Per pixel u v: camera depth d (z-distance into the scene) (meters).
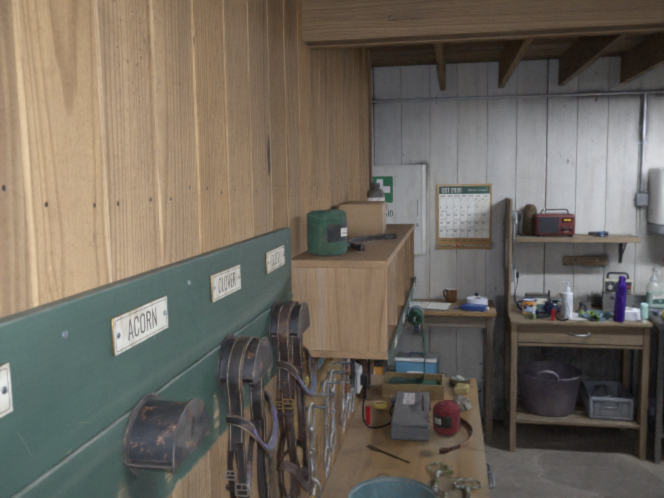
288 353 1.316
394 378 2.927
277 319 1.317
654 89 4.369
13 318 0.556
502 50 4.118
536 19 1.592
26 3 0.599
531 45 3.970
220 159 1.100
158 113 0.870
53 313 0.605
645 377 4.053
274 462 1.446
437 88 4.615
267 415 1.390
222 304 1.053
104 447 0.695
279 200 1.480
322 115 1.968
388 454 2.230
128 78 0.788
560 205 4.556
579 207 4.536
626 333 4.044
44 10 0.625
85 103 0.695
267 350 1.090
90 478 0.668
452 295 4.622
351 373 2.347
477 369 4.785
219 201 1.097
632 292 4.305
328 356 1.560
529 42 2.951
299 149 1.669
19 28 0.590
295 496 1.353
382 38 1.674
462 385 2.848
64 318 0.623
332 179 2.135
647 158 4.424
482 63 4.543
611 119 4.437
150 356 0.801
